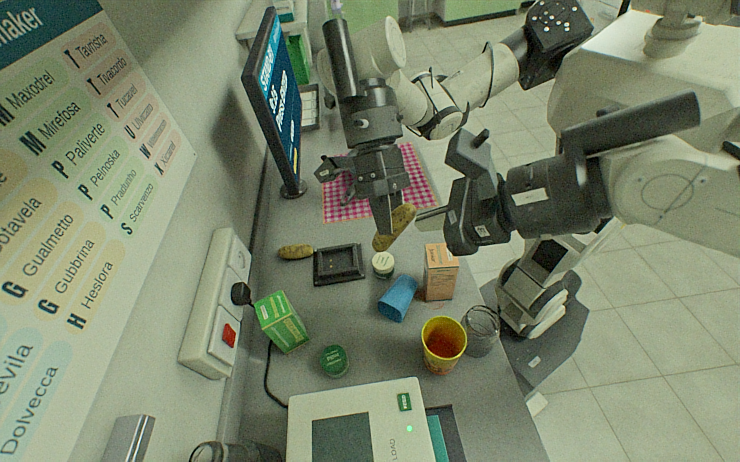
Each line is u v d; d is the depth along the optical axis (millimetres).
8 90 299
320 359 627
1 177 281
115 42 454
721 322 1460
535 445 532
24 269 287
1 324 263
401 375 632
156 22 579
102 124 405
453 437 509
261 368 677
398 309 663
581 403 1318
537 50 593
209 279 576
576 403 1321
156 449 413
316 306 760
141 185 459
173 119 570
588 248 783
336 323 724
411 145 1152
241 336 676
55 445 289
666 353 1403
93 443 331
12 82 304
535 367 1280
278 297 618
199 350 486
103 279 368
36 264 298
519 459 523
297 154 825
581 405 1314
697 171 229
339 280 788
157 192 492
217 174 725
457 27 4464
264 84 604
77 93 375
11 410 260
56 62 354
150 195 474
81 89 382
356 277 788
